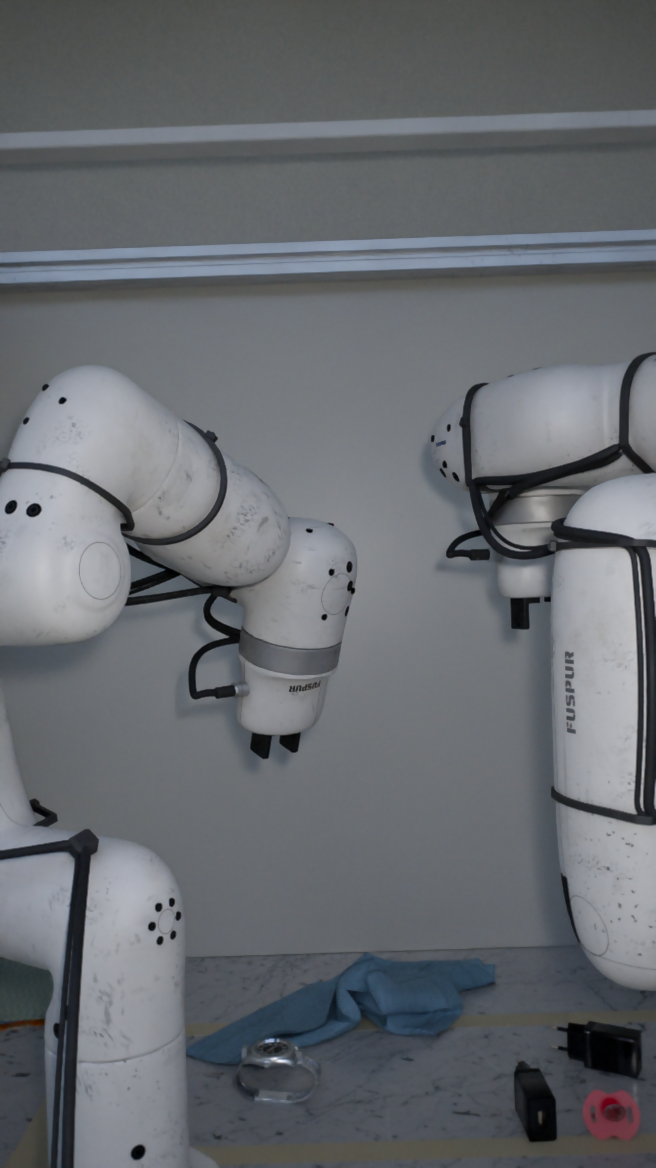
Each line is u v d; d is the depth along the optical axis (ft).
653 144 4.359
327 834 4.113
